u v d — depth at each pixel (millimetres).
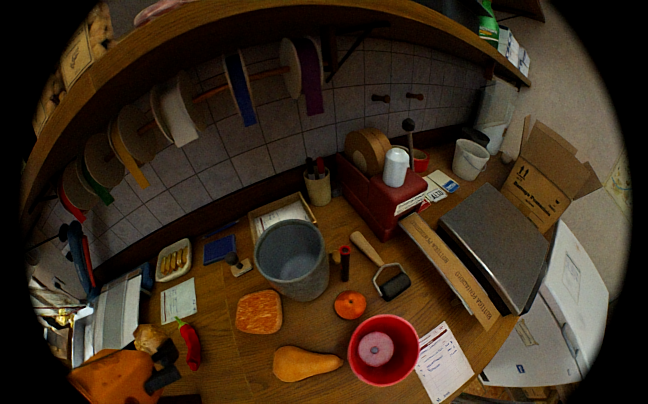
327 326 304
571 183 169
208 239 474
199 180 389
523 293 195
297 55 176
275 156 454
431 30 150
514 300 195
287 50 187
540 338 229
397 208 326
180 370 215
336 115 447
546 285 250
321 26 186
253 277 386
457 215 354
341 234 448
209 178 401
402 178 310
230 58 157
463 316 266
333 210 504
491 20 144
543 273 214
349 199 504
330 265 394
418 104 525
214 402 180
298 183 536
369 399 196
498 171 567
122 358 58
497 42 180
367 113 479
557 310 186
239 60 159
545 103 307
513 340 364
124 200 286
